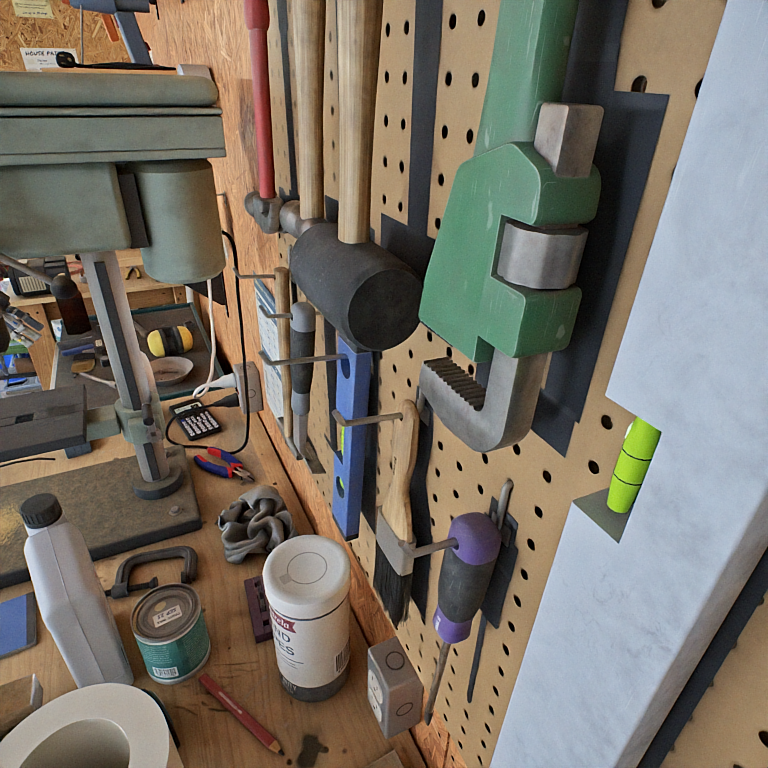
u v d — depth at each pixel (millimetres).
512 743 275
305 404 573
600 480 239
